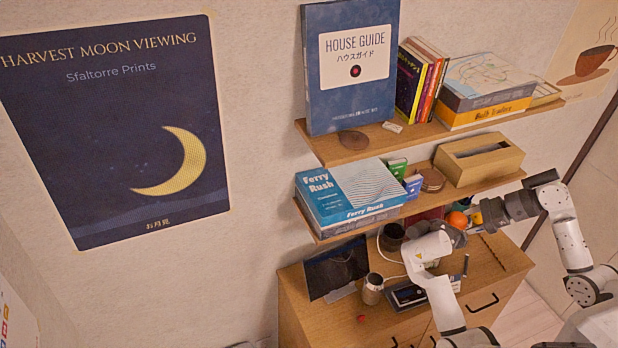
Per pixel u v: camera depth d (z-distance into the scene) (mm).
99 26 772
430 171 1382
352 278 1433
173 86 907
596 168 1908
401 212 1274
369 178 1234
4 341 784
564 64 1456
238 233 1309
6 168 871
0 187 891
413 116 1100
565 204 1196
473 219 1688
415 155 1434
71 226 1029
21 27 724
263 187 1224
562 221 1169
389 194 1188
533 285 2425
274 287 1597
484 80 1111
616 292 1043
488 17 1166
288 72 1008
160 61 861
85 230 1055
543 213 2208
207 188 1135
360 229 1224
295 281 1469
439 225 1186
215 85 948
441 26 1116
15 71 762
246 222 1292
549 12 1257
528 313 2327
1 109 793
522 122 1583
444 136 1105
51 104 825
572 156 1948
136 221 1105
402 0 1012
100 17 765
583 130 1829
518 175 1432
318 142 1035
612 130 1802
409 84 1066
